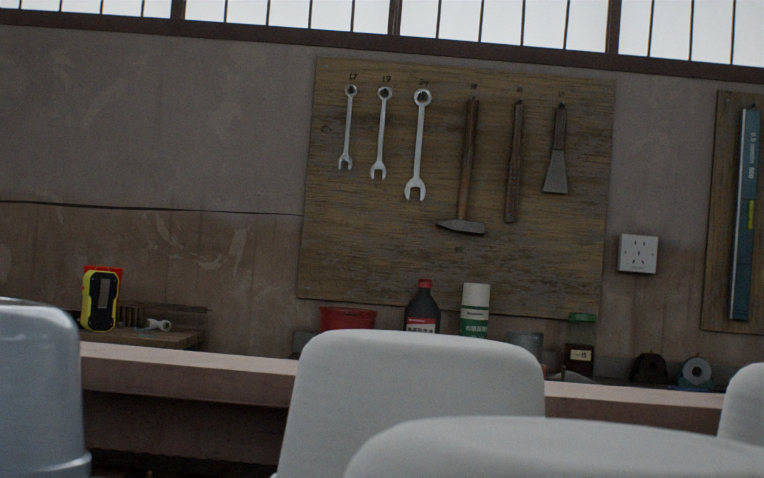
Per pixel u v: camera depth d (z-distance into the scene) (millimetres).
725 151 3291
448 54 3315
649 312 3303
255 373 1478
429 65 3305
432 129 3302
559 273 3292
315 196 3303
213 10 3509
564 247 3293
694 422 1471
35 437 1110
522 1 3332
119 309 3166
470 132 3257
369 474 526
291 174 3321
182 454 1669
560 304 3290
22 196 3330
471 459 499
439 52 3316
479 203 3297
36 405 1113
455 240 3297
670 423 1471
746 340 3298
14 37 3338
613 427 623
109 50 3333
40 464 1112
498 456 501
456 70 3304
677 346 3300
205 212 3323
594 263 3291
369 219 3301
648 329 3302
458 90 3303
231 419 1668
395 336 1185
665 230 3306
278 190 3321
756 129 3249
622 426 625
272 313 3316
